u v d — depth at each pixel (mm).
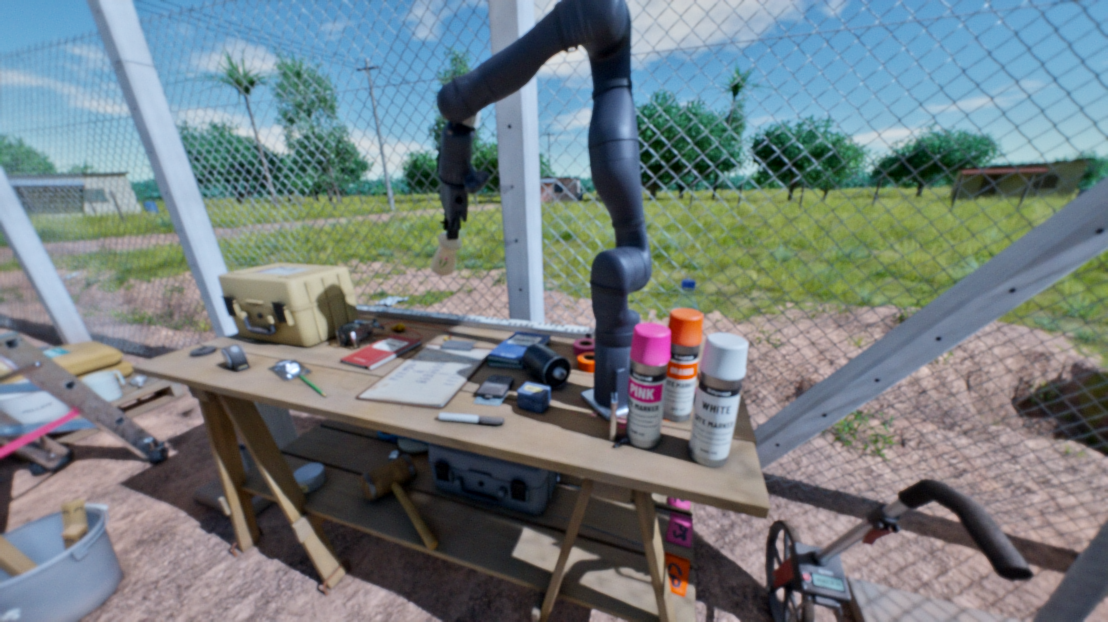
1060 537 1322
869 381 1174
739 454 643
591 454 648
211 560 1286
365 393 845
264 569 1253
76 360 2113
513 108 1219
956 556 1260
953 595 1140
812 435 1294
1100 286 4126
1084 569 713
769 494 1525
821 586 824
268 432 1063
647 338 586
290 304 1048
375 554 1298
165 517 1461
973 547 1290
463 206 896
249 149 41315
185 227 1971
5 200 2576
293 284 1036
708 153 28619
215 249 2099
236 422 996
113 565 1190
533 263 1414
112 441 1917
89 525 1216
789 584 1016
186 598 1167
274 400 847
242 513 1248
